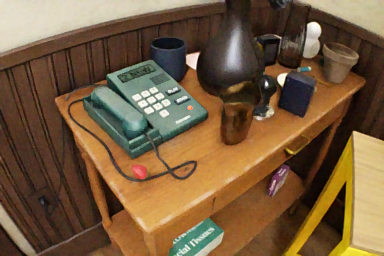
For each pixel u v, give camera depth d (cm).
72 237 96.6
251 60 59.2
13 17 49.6
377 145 57.0
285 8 102.5
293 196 110.5
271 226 123.2
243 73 59.2
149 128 52.7
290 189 113.5
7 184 67.8
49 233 88.1
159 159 47.9
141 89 58.3
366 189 46.5
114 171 47.1
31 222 80.2
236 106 45.9
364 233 38.9
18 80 56.9
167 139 52.8
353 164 52.9
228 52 58.6
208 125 57.9
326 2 88.0
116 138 50.7
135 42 72.9
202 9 80.0
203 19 83.3
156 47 69.6
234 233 96.9
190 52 87.5
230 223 100.4
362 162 52.5
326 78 77.7
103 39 66.5
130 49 73.1
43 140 69.6
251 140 54.7
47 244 90.1
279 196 110.6
